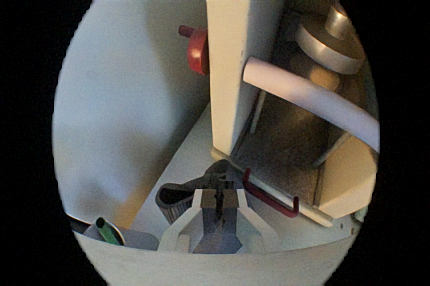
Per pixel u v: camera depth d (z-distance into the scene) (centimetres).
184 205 10.1
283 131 29.6
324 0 20.7
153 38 22.0
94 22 13.6
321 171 25.0
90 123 17.6
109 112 19.7
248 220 7.3
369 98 17.1
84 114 16.4
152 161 33.5
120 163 24.8
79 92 15.0
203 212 8.3
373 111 15.4
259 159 26.8
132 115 23.9
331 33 15.8
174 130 37.5
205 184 11.1
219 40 13.0
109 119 20.1
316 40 15.2
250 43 13.3
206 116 36.2
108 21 15.1
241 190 9.4
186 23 27.4
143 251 5.0
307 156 26.9
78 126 16.1
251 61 13.7
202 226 8.5
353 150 18.2
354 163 17.1
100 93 17.6
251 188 22.4
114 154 23.0
